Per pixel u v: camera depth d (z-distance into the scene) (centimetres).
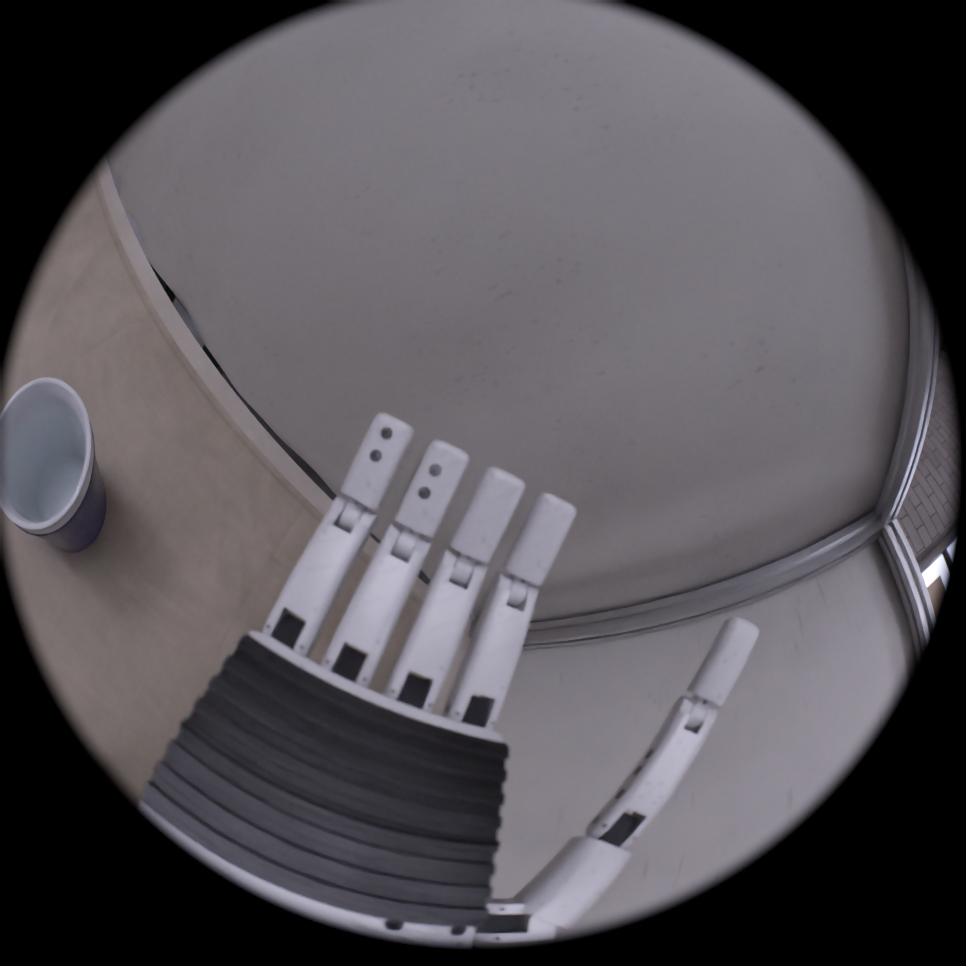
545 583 46.6
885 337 11.2
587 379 26.0
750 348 19.8
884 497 19.8
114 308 17.0
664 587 43.6
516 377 27.4
